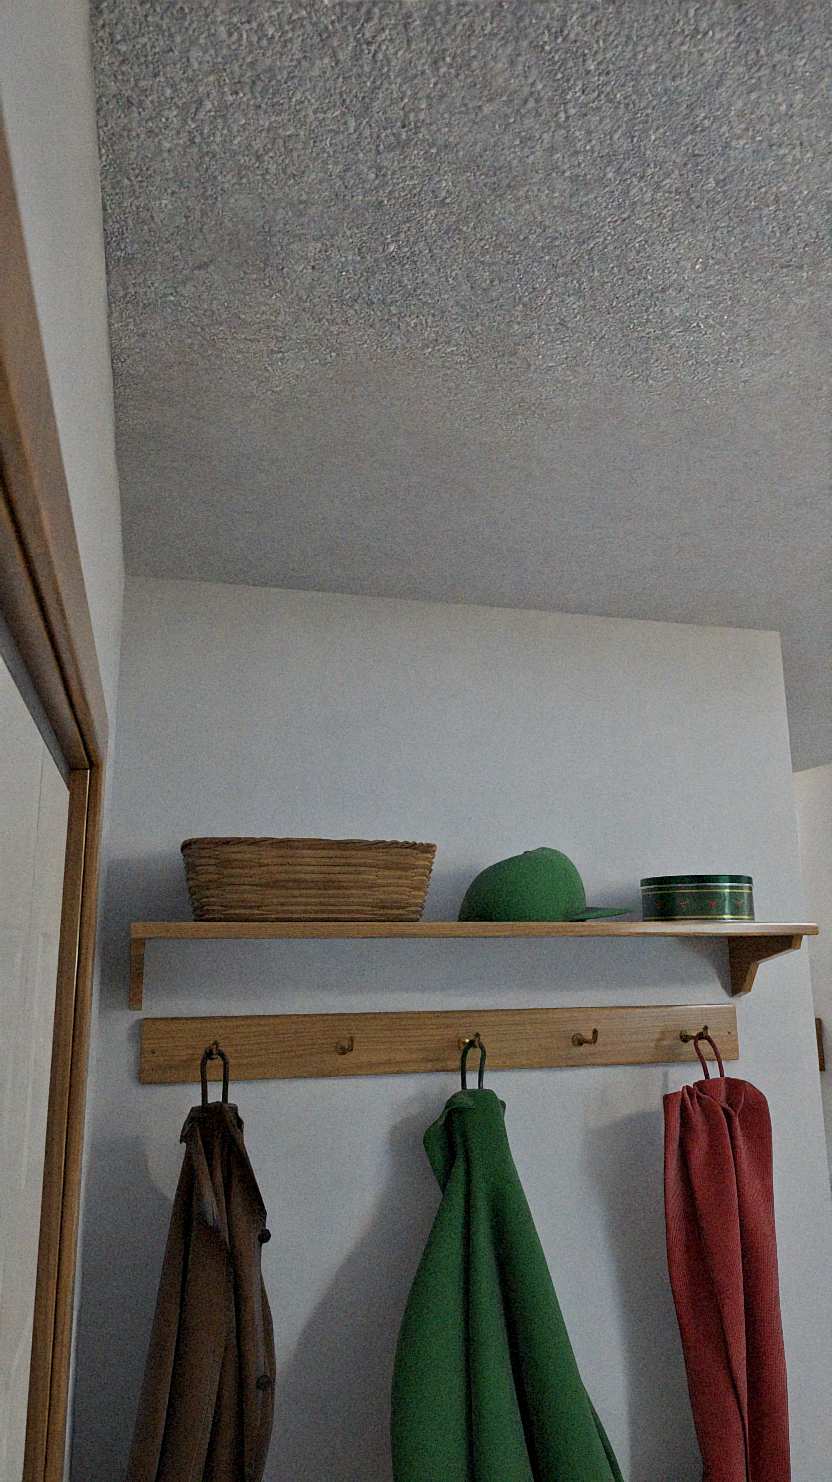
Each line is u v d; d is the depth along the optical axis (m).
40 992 0.740
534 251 0.816
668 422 1.085
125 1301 1.313
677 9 0.606
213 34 0.620
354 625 1.599
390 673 1.598
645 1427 1.455
